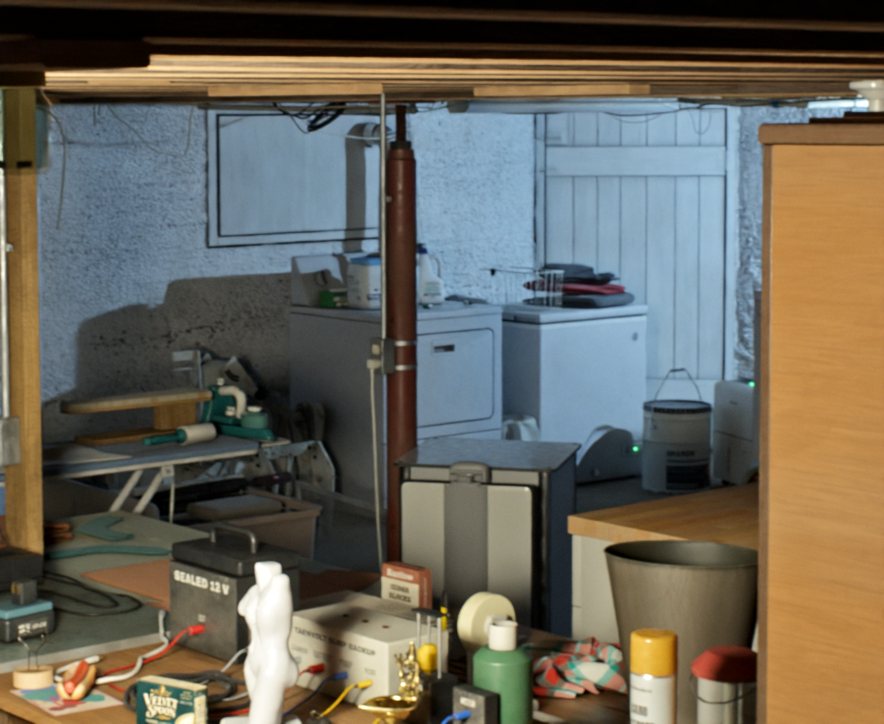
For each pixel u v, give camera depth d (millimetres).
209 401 6003
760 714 2969
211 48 2024
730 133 10870
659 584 3355
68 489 7209
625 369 10213
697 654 3352
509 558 5394
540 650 3794
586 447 10084
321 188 10118
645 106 8876
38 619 3783
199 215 9702
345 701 3359
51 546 4871
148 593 4368
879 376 2778
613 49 1794
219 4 1035
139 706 3164
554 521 5545
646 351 11037
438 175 10605
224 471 8973
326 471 8897
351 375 9265
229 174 9772
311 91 3817
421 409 9229
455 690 3148
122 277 9455
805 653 2900
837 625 2855
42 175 9168
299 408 9392
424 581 4067
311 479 8990
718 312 10972
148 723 3156
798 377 2883
